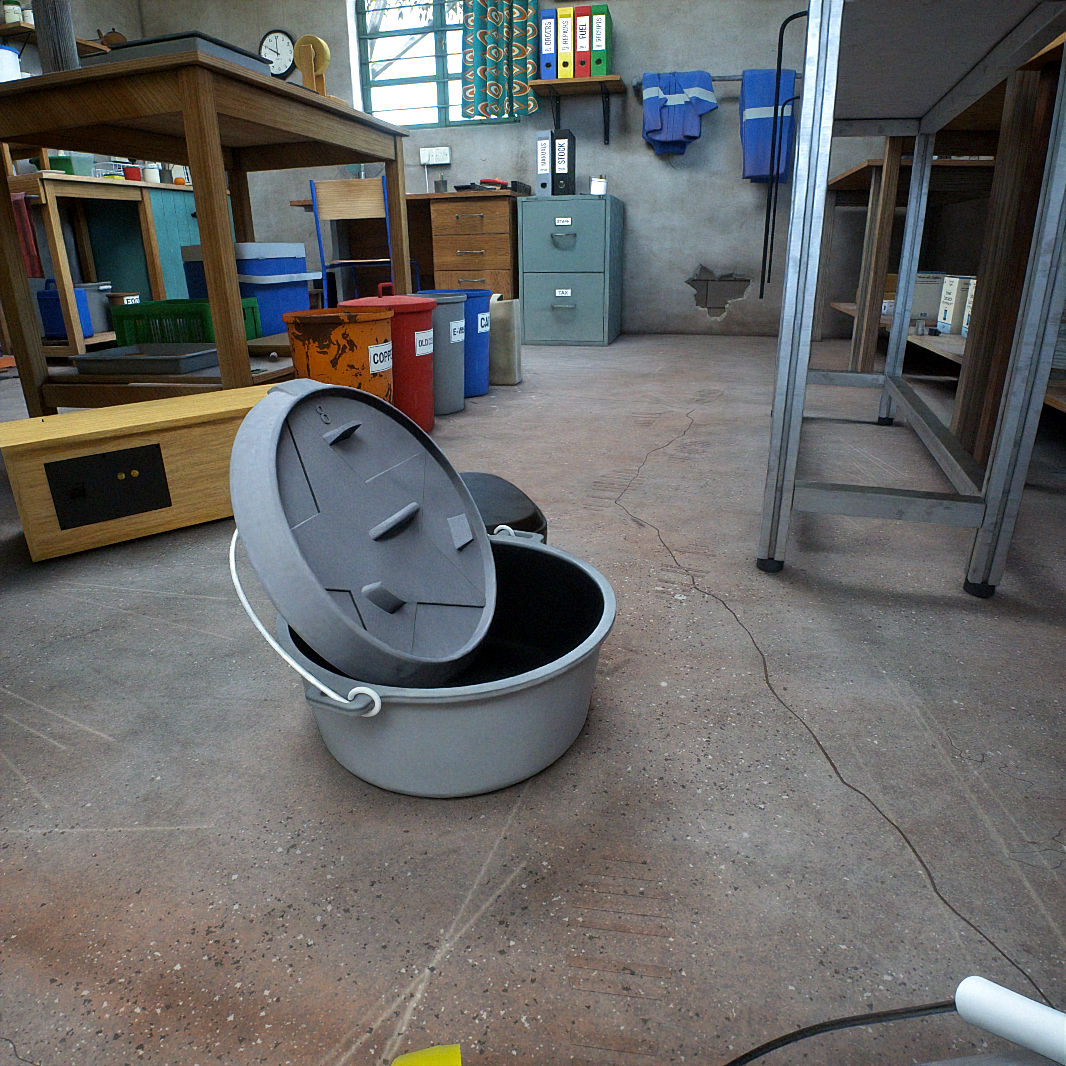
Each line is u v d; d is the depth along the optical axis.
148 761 0.674
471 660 0.698
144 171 3.647
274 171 4.213
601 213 3.336
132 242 3.756
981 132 2.216
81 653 0.863
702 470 1.551
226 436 1.260
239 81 1.475
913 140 2.272
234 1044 0.421
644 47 3.542
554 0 3.542
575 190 3.878
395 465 0.732
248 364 1.589
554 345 3.621
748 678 0.799
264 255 2.181
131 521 1.196
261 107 1.560
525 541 0.826
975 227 2.916
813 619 0.923
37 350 1.696
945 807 0.601
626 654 0.852
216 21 3.959
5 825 0.590
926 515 0.957
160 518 1.226
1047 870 0.530
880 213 2.367
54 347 3.314
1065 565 1.061
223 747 0.695
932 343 2.054
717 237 3.802
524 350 3.458
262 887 0.537
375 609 0.607
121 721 0.734
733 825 0.592
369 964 0.476
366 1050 0.420
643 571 1.071
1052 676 0.783
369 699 0.538
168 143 2.086
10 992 0.446
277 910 0.517
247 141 2.269
